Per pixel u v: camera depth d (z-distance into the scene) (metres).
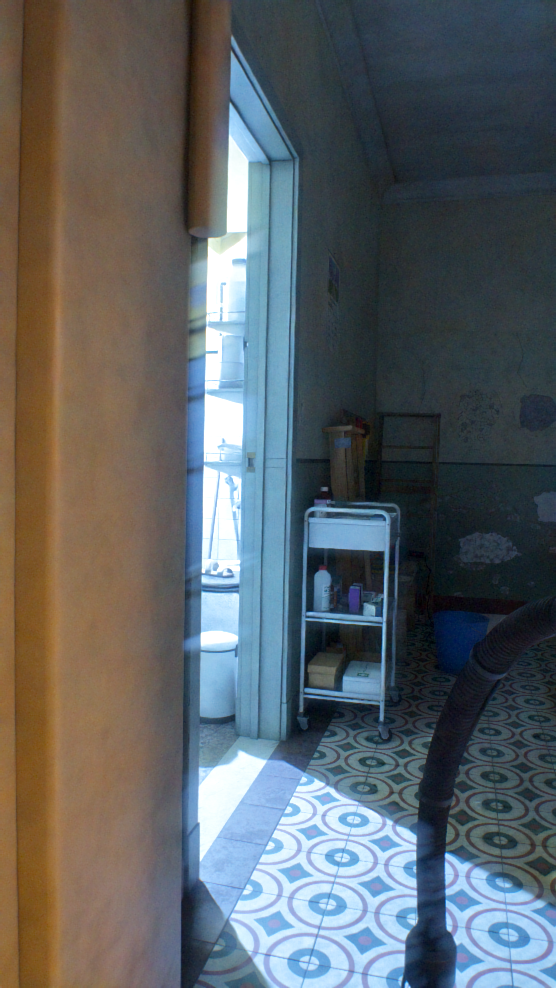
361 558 3.408
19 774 0.112
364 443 4.090
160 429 0.145
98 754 0.123
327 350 3.127
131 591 0.134
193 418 1.563
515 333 4.637
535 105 3.610
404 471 4.858
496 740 2.561
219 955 1.408
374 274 4.610
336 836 1.881
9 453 0.107
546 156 4.219
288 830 1.907
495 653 0.610
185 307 0.155
